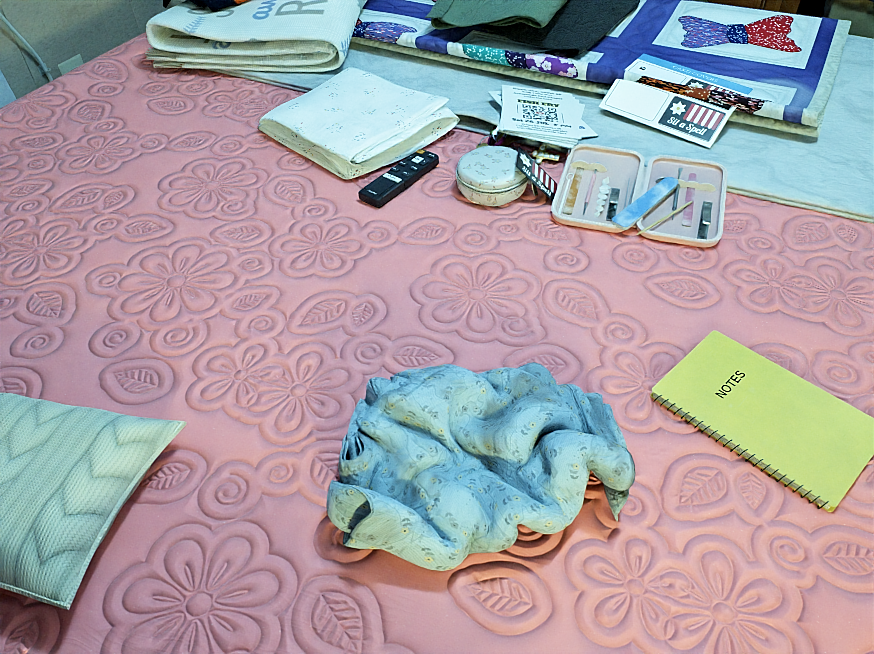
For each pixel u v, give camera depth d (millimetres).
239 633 584
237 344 822
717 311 845
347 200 1027
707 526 643
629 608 591
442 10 1283
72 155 1131
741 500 662
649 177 1013
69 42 1766
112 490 627
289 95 1266
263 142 1150
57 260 941
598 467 613
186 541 644
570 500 621
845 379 763
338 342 821
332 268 917
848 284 871
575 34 1256
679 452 702
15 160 1121
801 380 750
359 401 726
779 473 671
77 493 604
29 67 1691
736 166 1044
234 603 602
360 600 601
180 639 581
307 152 1109
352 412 747
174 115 1221
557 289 879
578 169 1043
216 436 728
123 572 624
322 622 589
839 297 855
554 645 571
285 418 743
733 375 757
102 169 1101
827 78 1149
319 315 854
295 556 631
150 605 602
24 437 643
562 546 633
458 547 591
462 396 692
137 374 792
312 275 908
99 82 1308
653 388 747
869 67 1243
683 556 623
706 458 696
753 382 750
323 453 710
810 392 738
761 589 600
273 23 1266
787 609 587
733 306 850
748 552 624
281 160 1109
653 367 783
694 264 908
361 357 803
